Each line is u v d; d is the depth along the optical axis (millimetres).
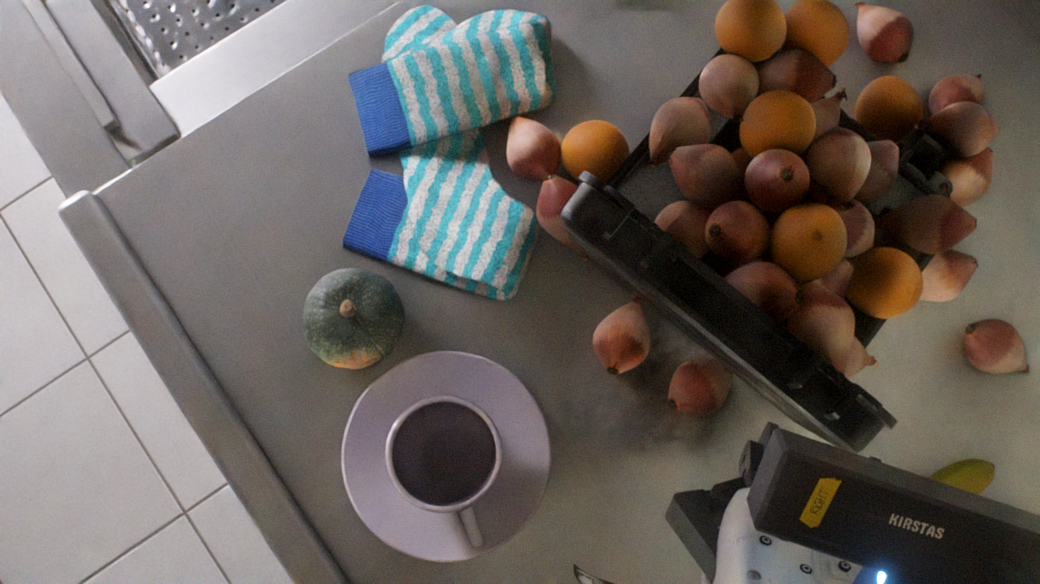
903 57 754
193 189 748
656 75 780
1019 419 737
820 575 383
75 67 751
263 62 785
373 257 739
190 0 883
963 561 312
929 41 795
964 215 659
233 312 731
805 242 605
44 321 1577
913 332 747
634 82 778
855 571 392
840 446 508
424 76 731
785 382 506
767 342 507
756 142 646
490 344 733
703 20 791
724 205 632
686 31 788
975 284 757
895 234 679
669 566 707
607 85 777
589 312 741
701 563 419
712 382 691
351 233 737
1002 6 804
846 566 390
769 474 322
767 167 619
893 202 699
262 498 684
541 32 750
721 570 394
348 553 700
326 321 683
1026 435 735
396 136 746
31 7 759
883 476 318
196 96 778
